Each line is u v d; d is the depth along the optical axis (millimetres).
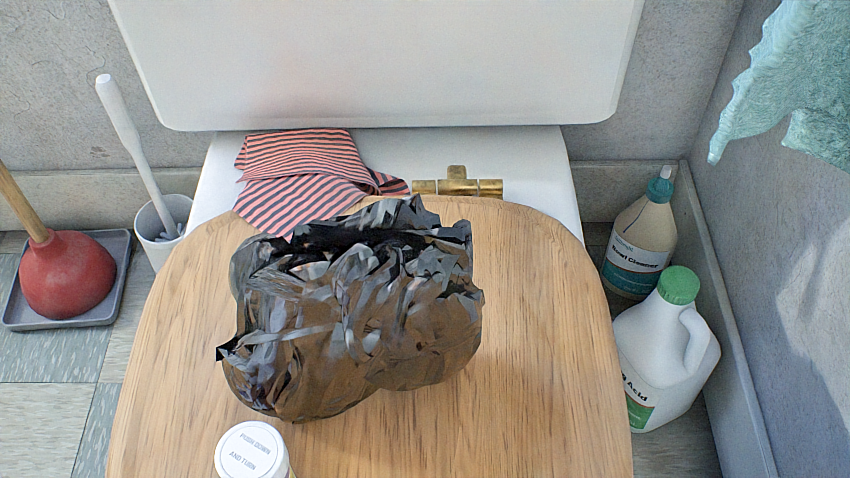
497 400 520
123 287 1119
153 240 1101
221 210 700
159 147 1061
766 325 821
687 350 830
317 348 433
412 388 522
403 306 436
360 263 388
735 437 875
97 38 909
